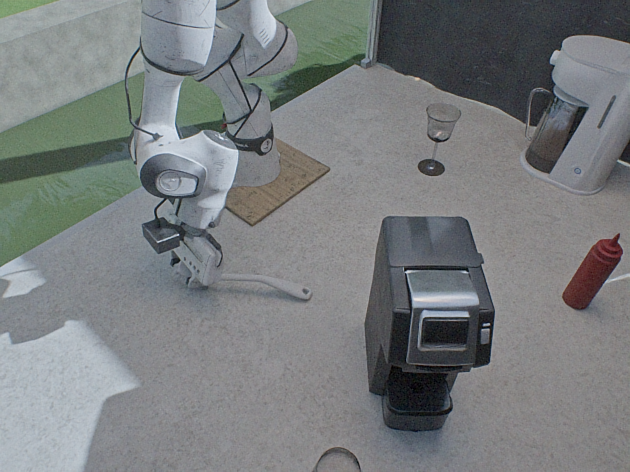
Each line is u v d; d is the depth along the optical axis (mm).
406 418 801
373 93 1618
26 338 962
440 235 739
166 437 830
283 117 1515
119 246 1135
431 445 823
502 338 969
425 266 701
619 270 1093
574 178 1249
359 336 971
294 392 888
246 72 1054
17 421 847
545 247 1140
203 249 932
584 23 1248
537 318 1002
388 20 1645
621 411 865
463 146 1415
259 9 934
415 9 1541
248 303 1025
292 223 1191
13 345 951
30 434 831
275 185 1271
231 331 977
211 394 884
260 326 985
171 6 687
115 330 977
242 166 1228
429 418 800
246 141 1176
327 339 965
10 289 1046
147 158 824
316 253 1123
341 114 1529
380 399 879
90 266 1092
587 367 925
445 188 1285
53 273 1078
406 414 791
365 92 1623
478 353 669
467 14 1434
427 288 660
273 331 977
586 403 875
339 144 1418
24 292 1041
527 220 1203
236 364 926
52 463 799
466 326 641
